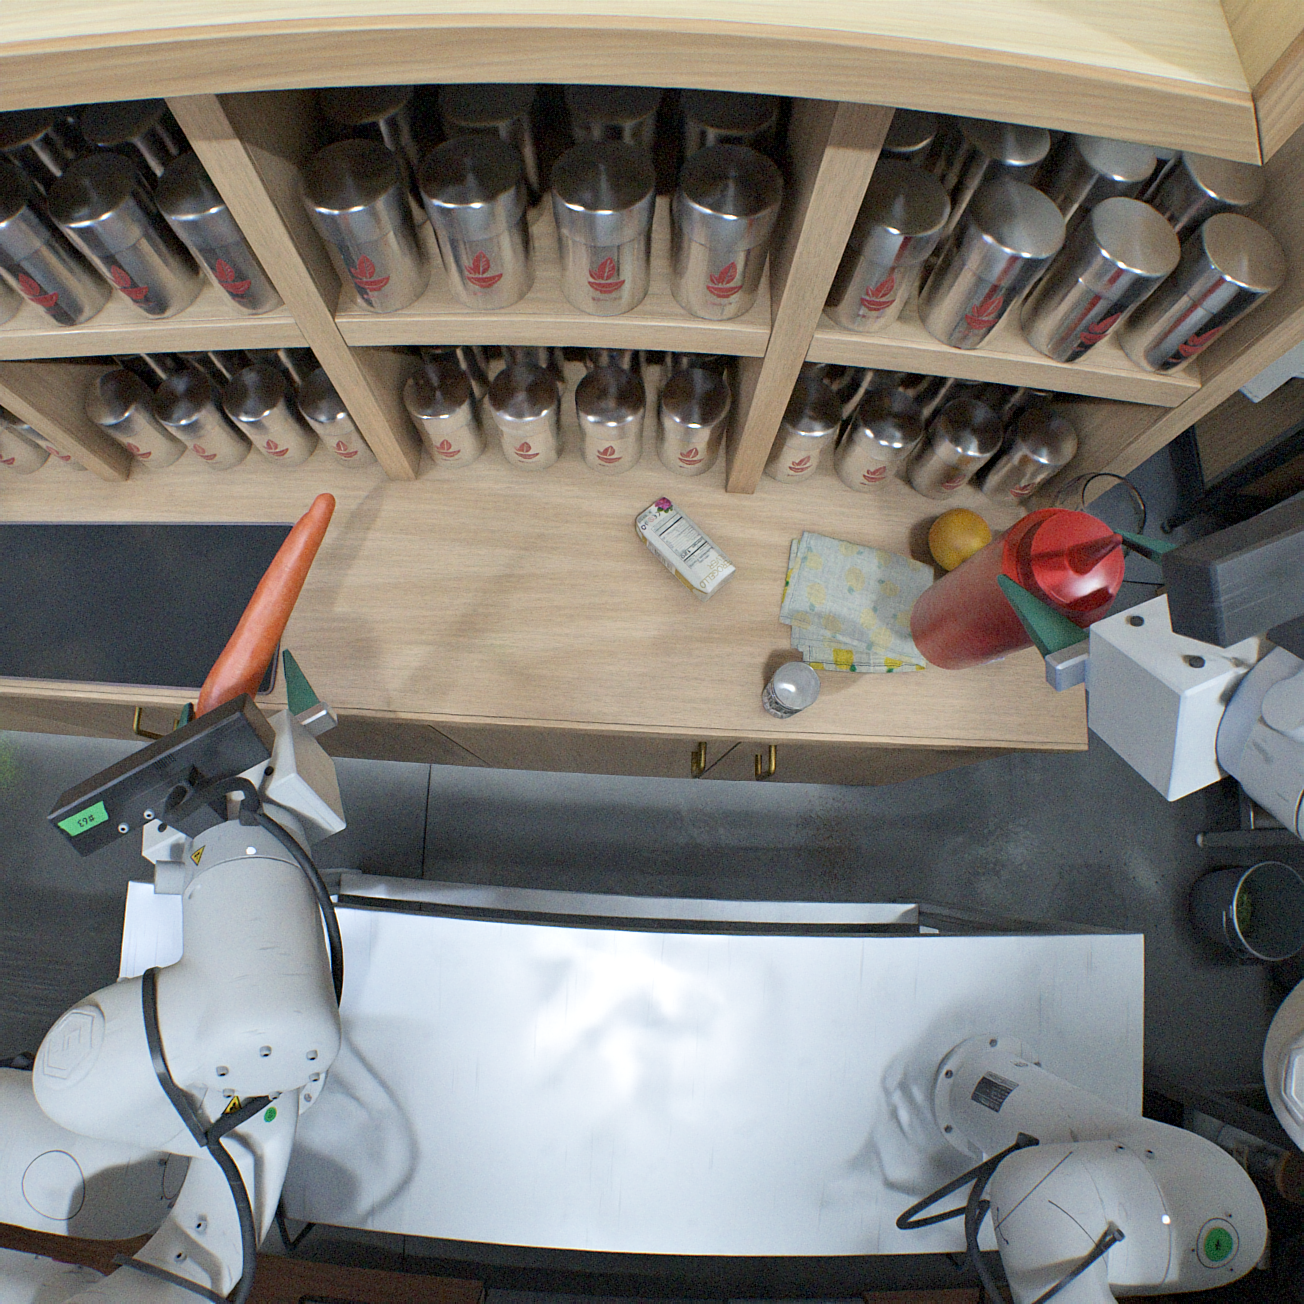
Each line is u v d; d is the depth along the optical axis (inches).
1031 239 16.95
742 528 31.10
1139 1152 16.93
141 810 14.39
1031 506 31.48
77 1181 15.45
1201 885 54.28
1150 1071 51.00
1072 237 18.20
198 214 17.05
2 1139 15.76
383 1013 27.96
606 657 29.98
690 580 29.25
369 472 31.58
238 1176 13.32
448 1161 26.81
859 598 30.17
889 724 29.50
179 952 28.28
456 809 56.67
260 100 15.18
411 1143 26.93
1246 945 48.60
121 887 55.09
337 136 18.34
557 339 21.85
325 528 20.69
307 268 18.80
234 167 15.26
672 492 31.40
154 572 30.56
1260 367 19.45
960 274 18.51
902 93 11.15
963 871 55.82
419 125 18.83
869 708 29.63
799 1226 26.33
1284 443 48.53
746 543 30.97
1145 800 56.88
